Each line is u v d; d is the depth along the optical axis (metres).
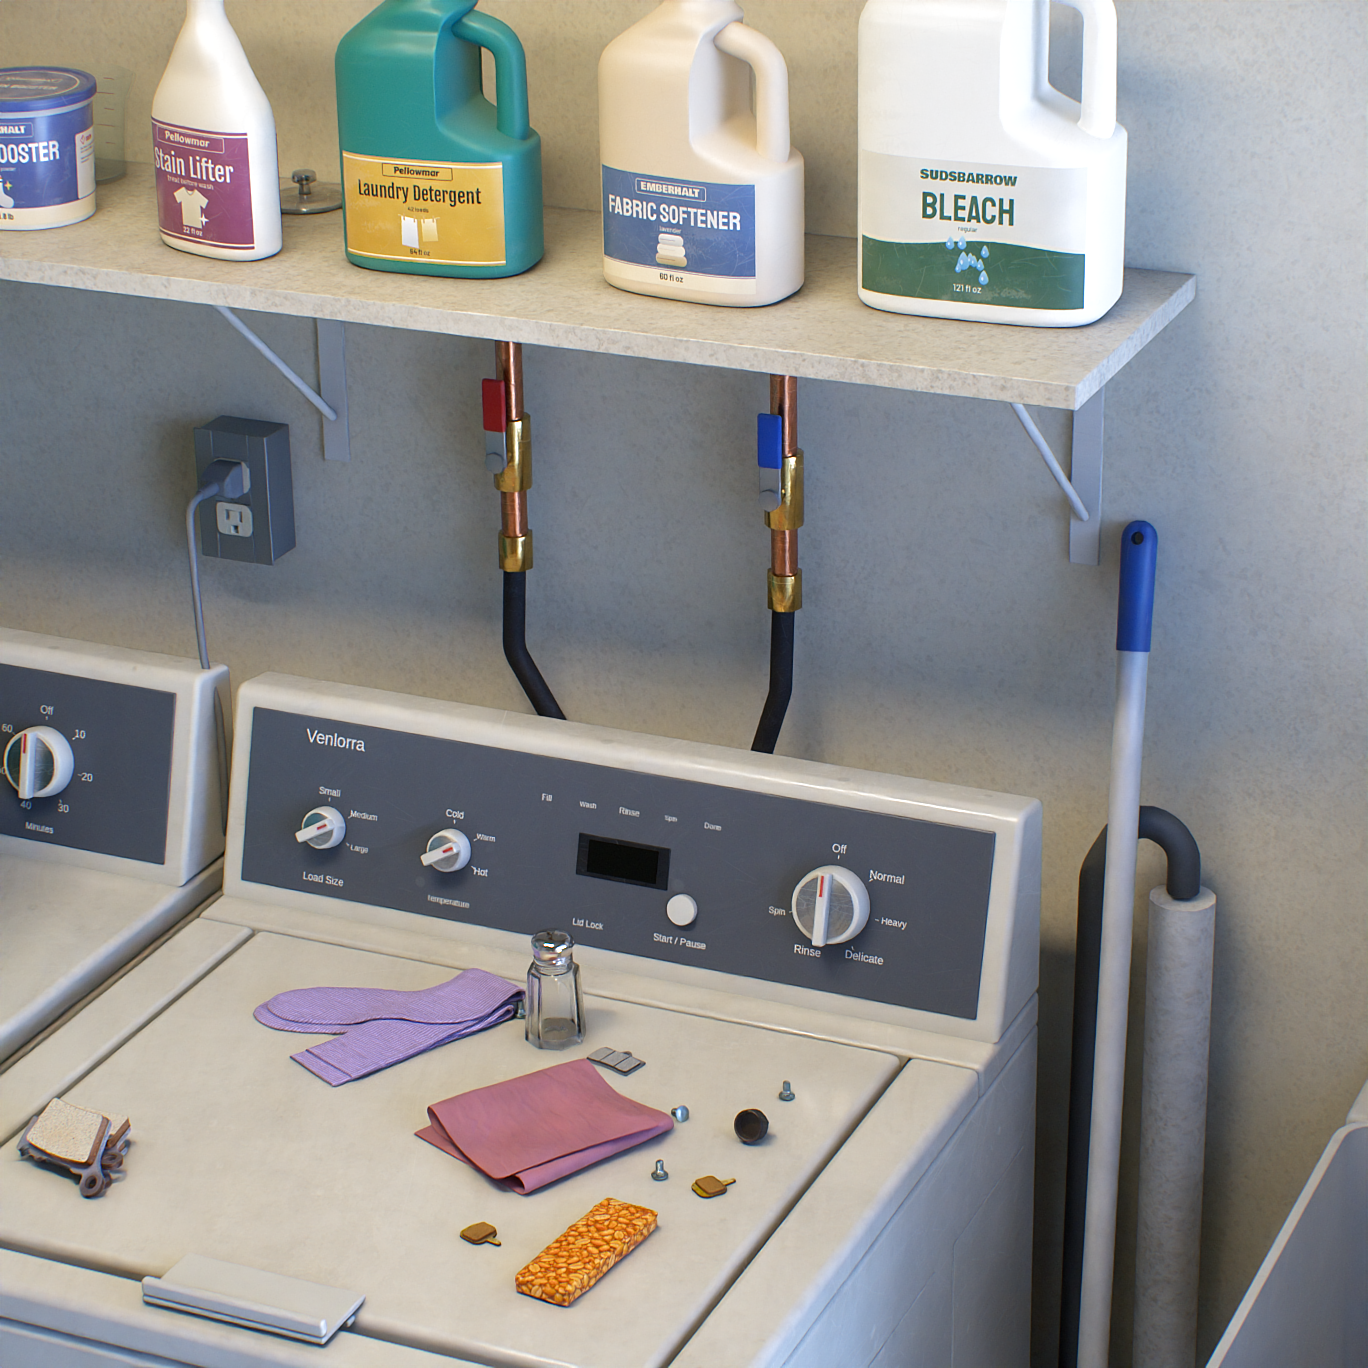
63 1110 2.628
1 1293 2.497
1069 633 2.864
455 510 3.059
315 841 2.979
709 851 2.858
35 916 3.011
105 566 3.232
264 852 3.019
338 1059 2.764
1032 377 2.493
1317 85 2.624
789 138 2.628
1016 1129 2.858
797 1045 2.784
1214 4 2.633
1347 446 2.714
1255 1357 2.566
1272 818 2.850
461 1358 2.407
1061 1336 3.013
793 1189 2.593
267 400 3.097
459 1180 2.608
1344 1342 2.815
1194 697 2.840
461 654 3.109
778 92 2.607
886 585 2.916
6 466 3.237
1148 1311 2.985
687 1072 2.748
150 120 3.043
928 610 2.908
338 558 3.125
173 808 3.052
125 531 3.209
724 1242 2.526
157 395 3.142
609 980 2.889
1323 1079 2.915
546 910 2.920
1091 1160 2.818
